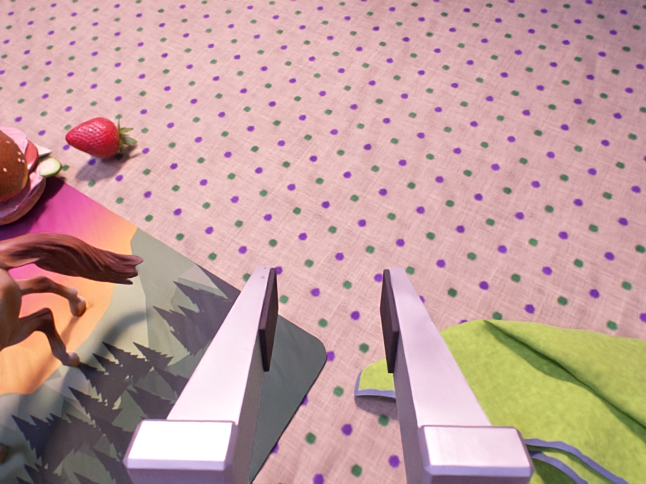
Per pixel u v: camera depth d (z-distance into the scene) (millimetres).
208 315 334
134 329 332
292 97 432
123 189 394
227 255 358
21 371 323
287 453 290
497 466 95
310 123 415
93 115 437
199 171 398
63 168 409
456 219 360
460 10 473
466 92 421
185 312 336
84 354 326
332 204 374
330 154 398
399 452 286
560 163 378
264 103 430
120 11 508
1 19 515
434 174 381
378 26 470
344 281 342
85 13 510
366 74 439
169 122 427
